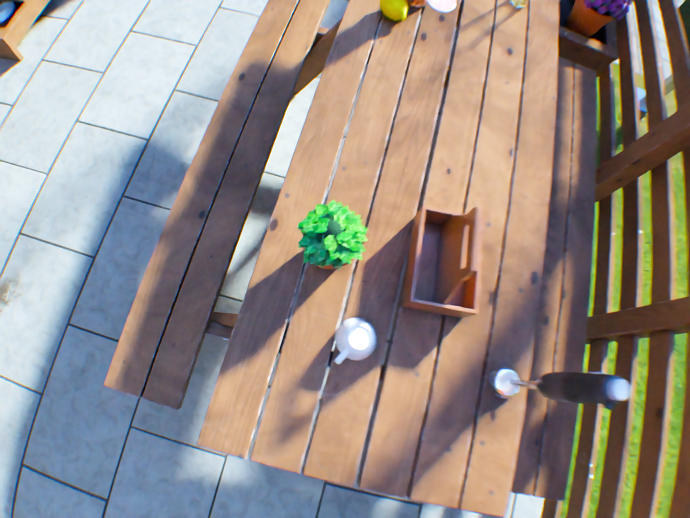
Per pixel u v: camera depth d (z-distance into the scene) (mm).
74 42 1889
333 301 931
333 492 1479
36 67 1825
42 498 1324
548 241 1395
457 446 874
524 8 1291
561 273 1367
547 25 1282
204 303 1193
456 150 1088
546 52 1242
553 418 1223
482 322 961
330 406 867
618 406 1248
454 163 1075
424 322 944
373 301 943
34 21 1811
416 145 1076
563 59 1660
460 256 820
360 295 943
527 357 950
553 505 1397
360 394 881
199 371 1542
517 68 1203
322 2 1577
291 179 1004
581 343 1305
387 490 832
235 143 1354
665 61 2404
